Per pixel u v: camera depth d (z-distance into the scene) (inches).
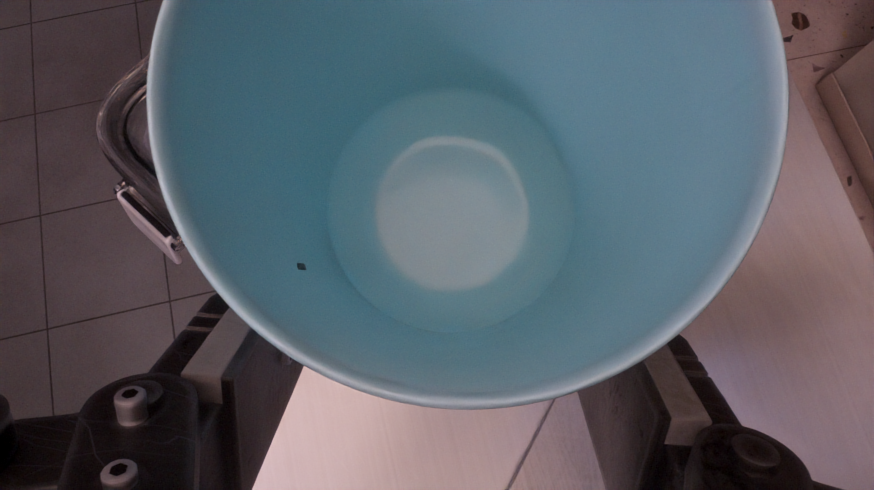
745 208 2.46
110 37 64.52
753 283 18.76
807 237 19.28
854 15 69.05
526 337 4.09
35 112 61.60
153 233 9.04
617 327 2.83
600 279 4.13
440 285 6.29
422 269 6.31
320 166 5.46
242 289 2.47
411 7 4.37
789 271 18.92
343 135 5.75
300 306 3.16
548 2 4.05
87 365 54.37
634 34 3.60
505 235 6.34
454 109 6.27
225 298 2.35
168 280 56.95
